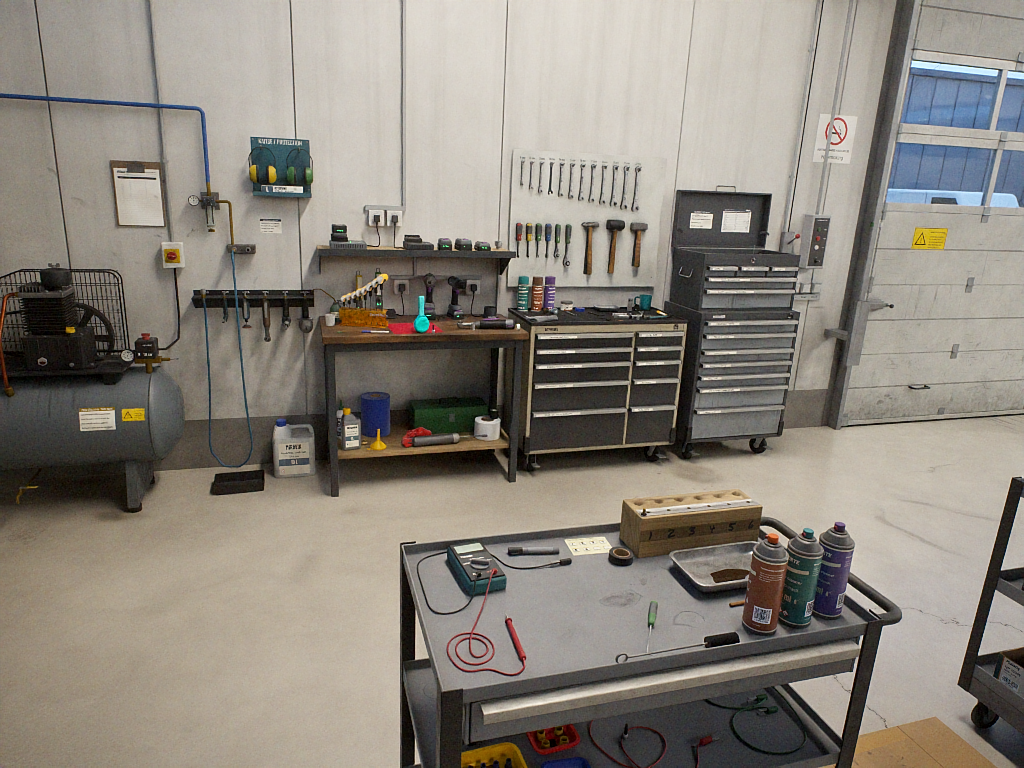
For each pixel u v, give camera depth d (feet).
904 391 17.486
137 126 11.487
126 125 11.440
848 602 4.848
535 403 13.124
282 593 9.470
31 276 11.666
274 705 7.472
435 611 4.592
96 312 11.688
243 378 12.467
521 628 4.475
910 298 16.716
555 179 13.580
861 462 15.041
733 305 13.974
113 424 10.901
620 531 5.657
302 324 12.558
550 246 13.933
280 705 7.476
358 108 12.338
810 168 15.181
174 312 12.437
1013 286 17.515
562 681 3.982
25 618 8.724
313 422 13.697
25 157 11.180
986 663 7.609
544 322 12.700
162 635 8.515
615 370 13.401
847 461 15.064
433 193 13.108
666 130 14.031
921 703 7.912
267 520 11.440
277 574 9.913
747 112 14.407
